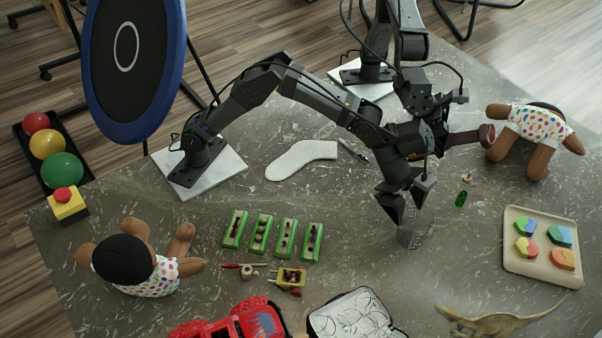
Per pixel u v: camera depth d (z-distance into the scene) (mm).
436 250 1129
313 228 1121
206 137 1157
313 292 1049
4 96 2584
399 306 1031
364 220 1183
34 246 1955
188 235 1069
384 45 1368
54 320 1745
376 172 1292
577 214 1210
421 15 3248
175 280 967
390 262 1104
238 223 1147
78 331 978
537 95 2691
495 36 3092
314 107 979
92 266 964
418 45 979
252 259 1101
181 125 2461
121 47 2108
